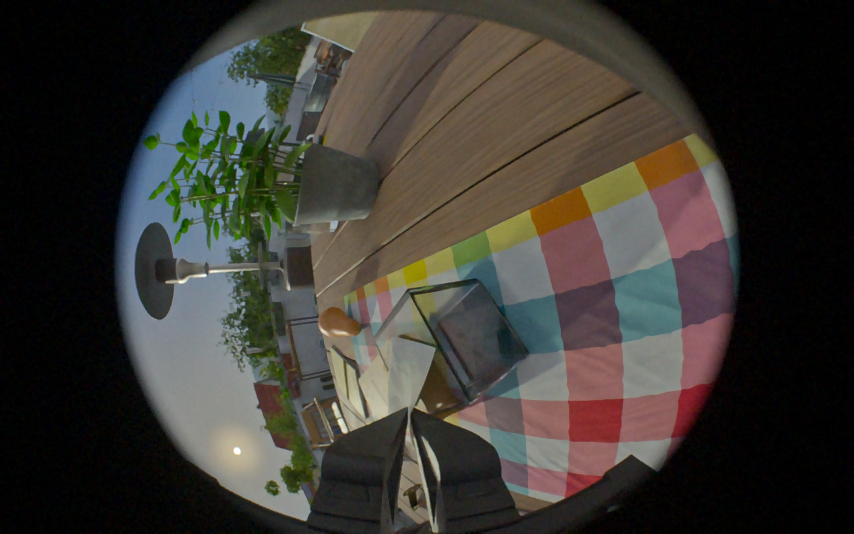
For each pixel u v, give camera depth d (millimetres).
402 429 82
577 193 116
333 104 603
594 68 83
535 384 140
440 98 207
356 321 388
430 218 230
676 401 53
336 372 571
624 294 95
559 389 124
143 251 639
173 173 121
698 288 55
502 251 166
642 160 78
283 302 3214
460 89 184
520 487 132
